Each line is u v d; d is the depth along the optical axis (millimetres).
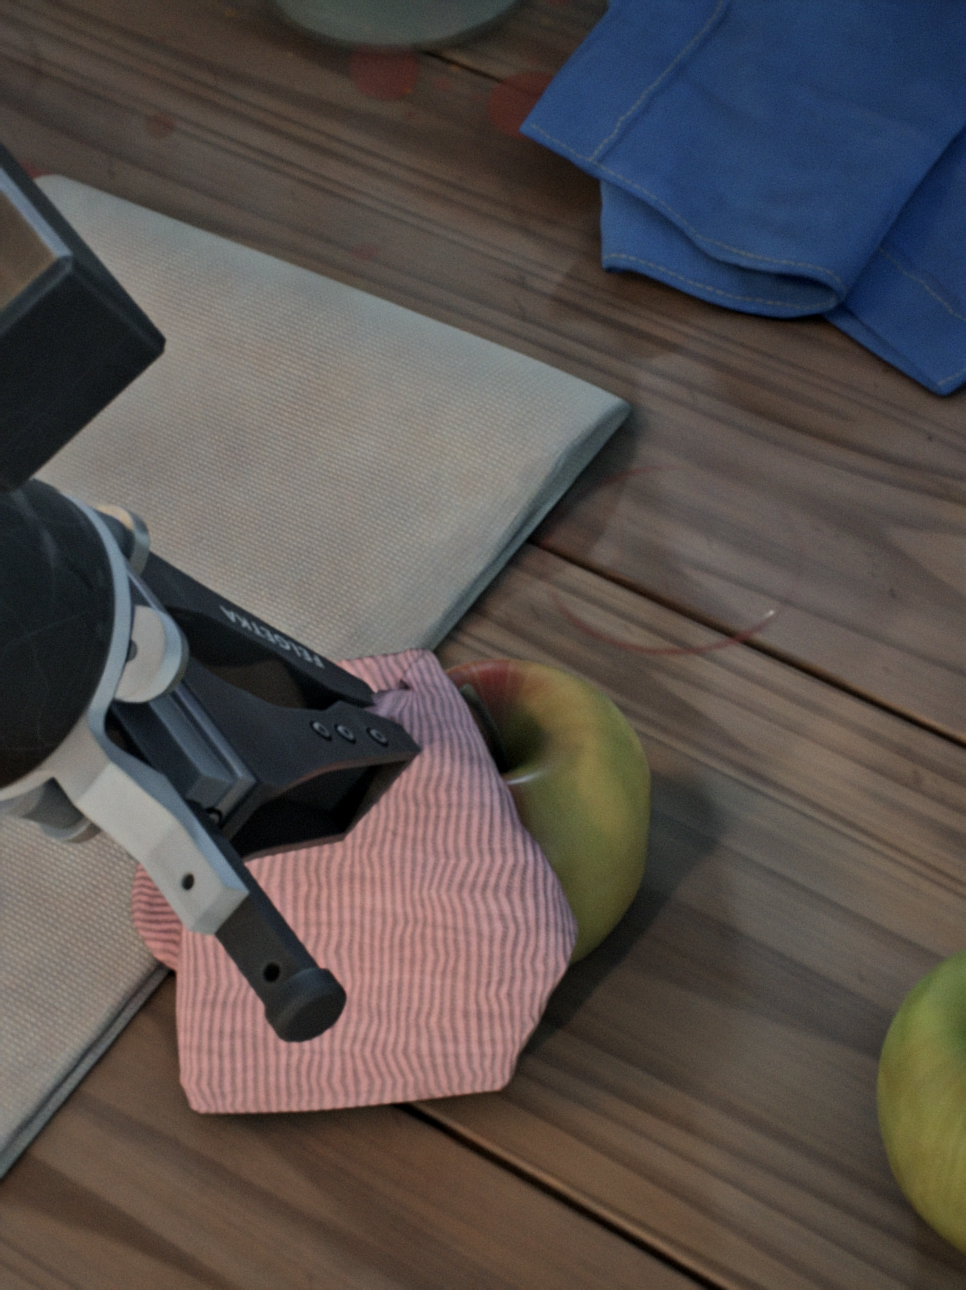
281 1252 575
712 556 699
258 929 453
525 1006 573
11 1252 578
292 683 549
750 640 681
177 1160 591
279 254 787
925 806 643
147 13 868
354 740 533
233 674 544
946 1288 561
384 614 685
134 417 737
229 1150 592
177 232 777
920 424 727
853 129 790
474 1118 593
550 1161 585
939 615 682
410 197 800
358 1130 593
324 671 557
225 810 480
